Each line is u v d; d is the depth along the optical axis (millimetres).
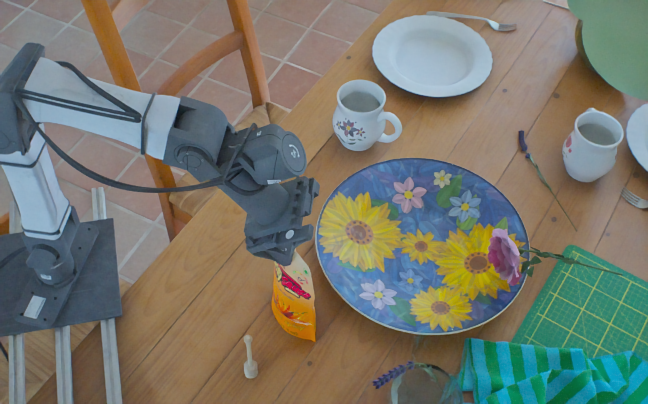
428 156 1542
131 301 1324
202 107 1003
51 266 1238
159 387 1232
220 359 1266
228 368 1257
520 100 1645
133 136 987
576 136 1452
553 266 1396
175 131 970
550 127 1601
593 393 1221
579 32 1661
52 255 1200
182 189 958
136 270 2272
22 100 952
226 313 1317
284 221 1076
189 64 1823
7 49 2821
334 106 1615
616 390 1231
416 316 1287
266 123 2021
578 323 1324
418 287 1344
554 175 1524
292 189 1104
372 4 3032
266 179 1012
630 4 719
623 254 1416
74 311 1278
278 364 1264
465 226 1419
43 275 1269
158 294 1334
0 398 1542
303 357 1273
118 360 1258
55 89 955
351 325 1312
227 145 1024
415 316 1286
